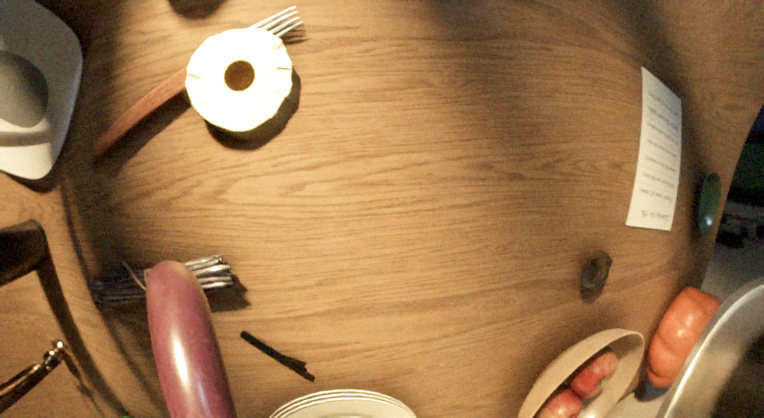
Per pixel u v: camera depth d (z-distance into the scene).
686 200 0.442
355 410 0.389
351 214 0.353
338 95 0.322
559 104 0.357
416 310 0.393
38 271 0.299
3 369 0.327
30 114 0.238
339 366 0.398
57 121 0.251
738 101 0.418
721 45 0.377
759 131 1.131
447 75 0.332
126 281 0.313
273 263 0.354
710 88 0.398
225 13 0.284
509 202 0.377
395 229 0.364
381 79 0.324
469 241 0.381
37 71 0.229
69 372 0.346
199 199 0.326
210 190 0.325
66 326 0.327
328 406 0.380
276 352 0.372
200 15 0.279
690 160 0.424
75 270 0.316
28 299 0.305
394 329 0.395
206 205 0.328
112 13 0.247
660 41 0.356
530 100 0.351
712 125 0.421
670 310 0.478
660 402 0.526
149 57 0.280
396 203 0.357
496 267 0.395
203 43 0.288
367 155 0.341
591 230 0.406
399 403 0.405
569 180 0.382
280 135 0.323
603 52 0.348
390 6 0.306
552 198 0.384
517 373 0.449
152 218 0.322
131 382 0.366
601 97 0.363
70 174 0.288
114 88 0.279
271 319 0.369
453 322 0.405
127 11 0.254
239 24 0.290
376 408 0.390
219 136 0.314
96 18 0.242
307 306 0.371
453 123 0.345
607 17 0.336
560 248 0.404
